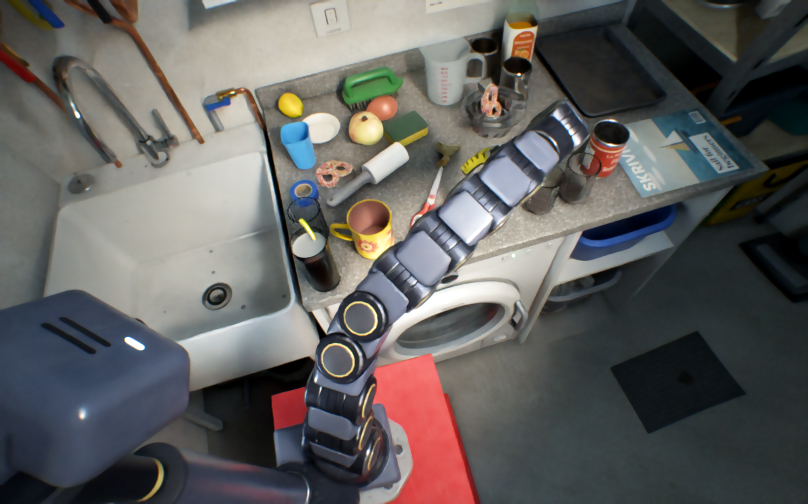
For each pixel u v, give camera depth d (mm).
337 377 485
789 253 1779
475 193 455
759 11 1066
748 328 1691
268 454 1590
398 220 970
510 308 1267
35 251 1040
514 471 1507
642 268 1505
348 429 506
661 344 1685
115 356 215
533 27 1053
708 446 1498
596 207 950
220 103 1070
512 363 1693
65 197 1132
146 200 1183
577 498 1450
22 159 1101
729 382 1592
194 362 1016
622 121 1070
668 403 1571
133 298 1316
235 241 1399
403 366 915
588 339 1718
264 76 1117
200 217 1291
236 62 1063
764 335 1674
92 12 825
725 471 1462
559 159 503
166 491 315
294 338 1069
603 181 983
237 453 1599
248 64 1077
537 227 936
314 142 1078
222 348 992
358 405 491
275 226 1411
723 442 1502
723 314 1725
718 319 1716
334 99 1180
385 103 1077
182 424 1483
